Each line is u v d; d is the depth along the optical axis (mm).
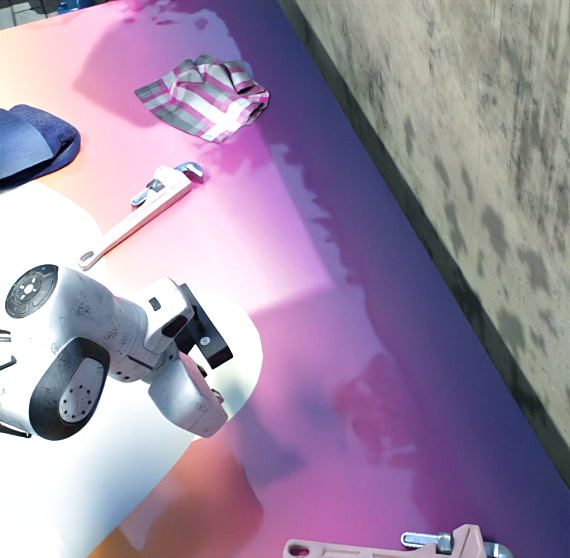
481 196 1392
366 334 1423
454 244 1571
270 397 1366
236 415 1352
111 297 1098
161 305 1147
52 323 1036
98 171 1716
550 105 1100
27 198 1687
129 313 1120
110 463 1321
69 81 1898
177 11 2021
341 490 1261
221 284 1514
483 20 1209
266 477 1284
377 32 1638
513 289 1376
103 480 1305
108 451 1334
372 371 1379
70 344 1049
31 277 1058
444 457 1278
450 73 1369
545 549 1182
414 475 1265
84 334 1065
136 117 1805
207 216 1615
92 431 1358
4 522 1278
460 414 1318
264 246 1558
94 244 1573
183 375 1157
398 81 1605
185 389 1147
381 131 1787
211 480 1289
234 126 1757
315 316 1454
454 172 1472
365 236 1551
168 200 1626
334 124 1737
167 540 1238
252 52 1902
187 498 1275
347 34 1818
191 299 1219
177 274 1537
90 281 1080
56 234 1622
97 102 1846
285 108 1780
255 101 1795
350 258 1523
